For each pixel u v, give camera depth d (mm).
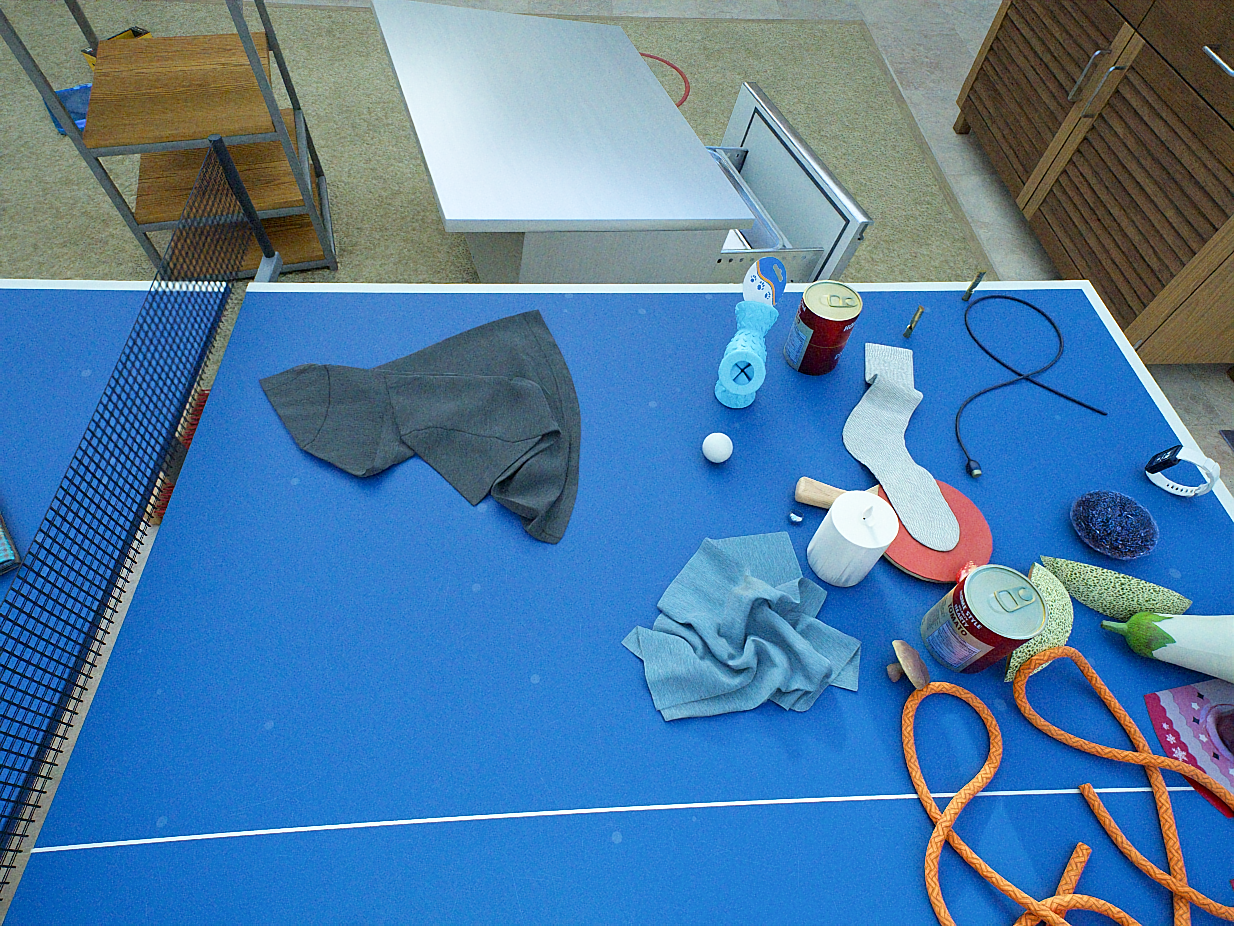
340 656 750
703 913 634
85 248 2205
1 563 778
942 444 952
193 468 877
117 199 1856
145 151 1783
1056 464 941
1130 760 713
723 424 955
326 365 954
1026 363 1047
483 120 1666
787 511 880
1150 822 696
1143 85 1897
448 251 2286
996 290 1138
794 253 1973
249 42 1659
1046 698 760
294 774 683
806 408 978
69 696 708
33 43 2859
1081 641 799
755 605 773
